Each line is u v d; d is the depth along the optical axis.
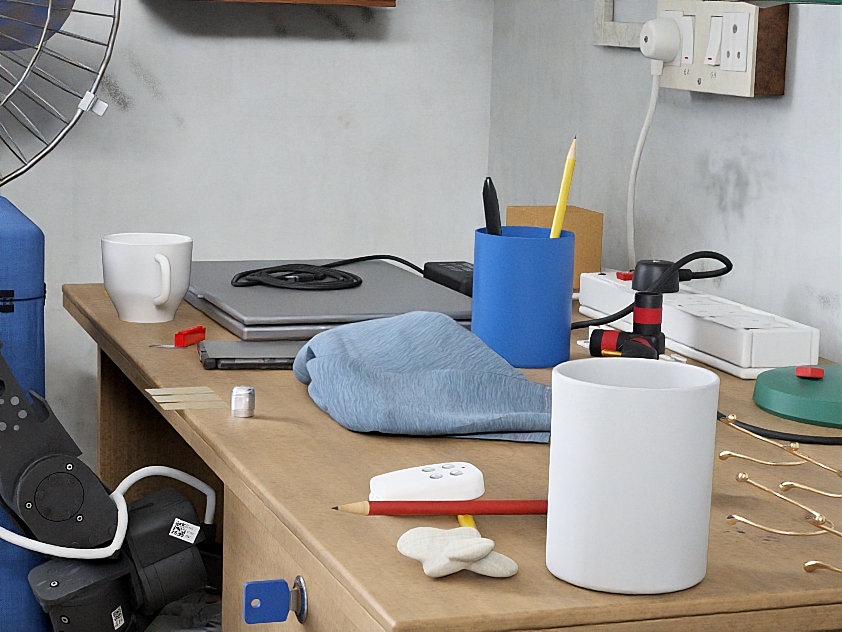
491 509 0.986
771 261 1.639
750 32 1.593
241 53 2.165
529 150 2.159
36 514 1.278
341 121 2.217
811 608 0.899
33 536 1.354
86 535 1.297
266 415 1.237
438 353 1.254
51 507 1.282
